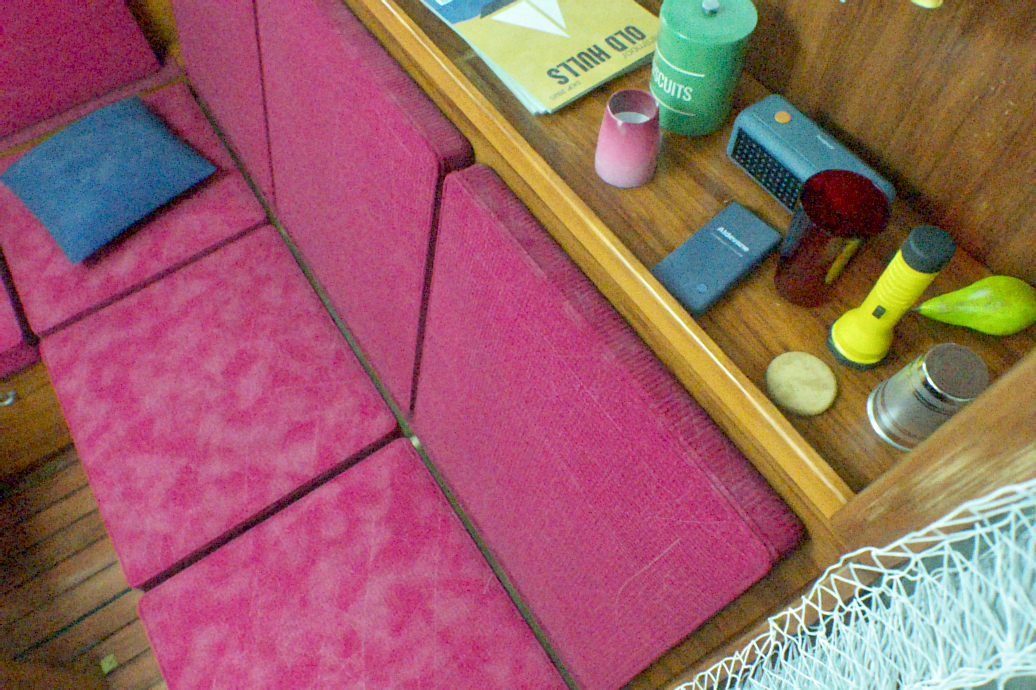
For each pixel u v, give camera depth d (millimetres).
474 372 951
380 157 961
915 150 726
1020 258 686
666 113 805
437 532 1204
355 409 1318
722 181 785
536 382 823
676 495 686
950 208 725
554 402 806
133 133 1530
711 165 797
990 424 354
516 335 826
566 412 793
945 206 729
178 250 1514
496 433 958
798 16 765
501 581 1179
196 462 1265
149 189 1486
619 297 751
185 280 1473
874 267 725
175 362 1363
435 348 1058
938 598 424
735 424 674
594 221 705
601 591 883
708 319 700
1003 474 364
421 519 1214
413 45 868
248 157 1553
